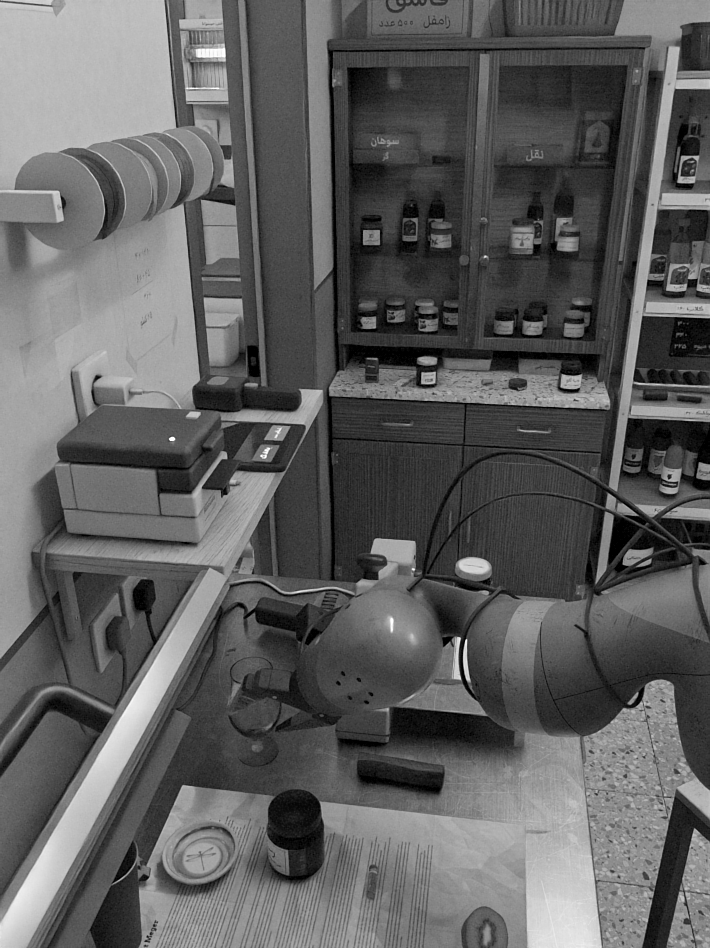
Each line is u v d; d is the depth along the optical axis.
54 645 1.080
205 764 1.234
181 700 1.359
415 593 0.995
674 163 2.640
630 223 2.814
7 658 0.972
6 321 0.928
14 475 0.963
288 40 2.177
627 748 2.492
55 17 0.990
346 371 2.946
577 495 2.832
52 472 1.048
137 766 0.388
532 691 0.814
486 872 1.064
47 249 1.004
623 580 0.824
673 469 2.876
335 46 2.484
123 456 0.970
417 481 2.902
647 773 2.404
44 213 0.856
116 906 0.913
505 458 2.817
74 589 1.095
